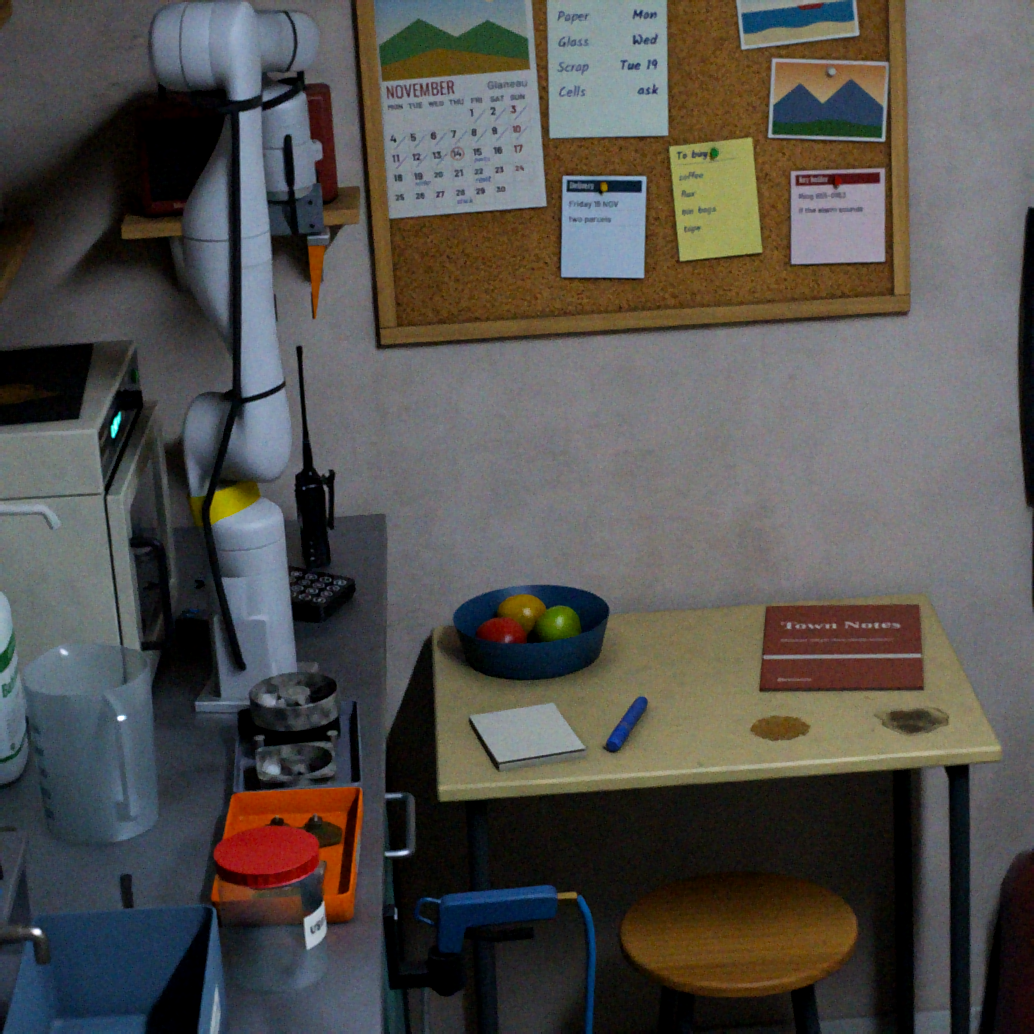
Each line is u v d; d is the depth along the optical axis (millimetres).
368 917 2507
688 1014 3325
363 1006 2353
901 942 3728
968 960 3272
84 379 3006
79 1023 2341
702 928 3376
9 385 2998
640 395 3524
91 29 3338
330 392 3506
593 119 3386
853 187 3428
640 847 3741
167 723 2949
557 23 3346
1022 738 3709
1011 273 3488
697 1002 3827
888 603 3576
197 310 3463
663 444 3548
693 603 3623
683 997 3320
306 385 3502
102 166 3396
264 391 2857
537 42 3355
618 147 3403
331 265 3451
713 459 3557
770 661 3409
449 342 3490
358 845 2610
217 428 2871
